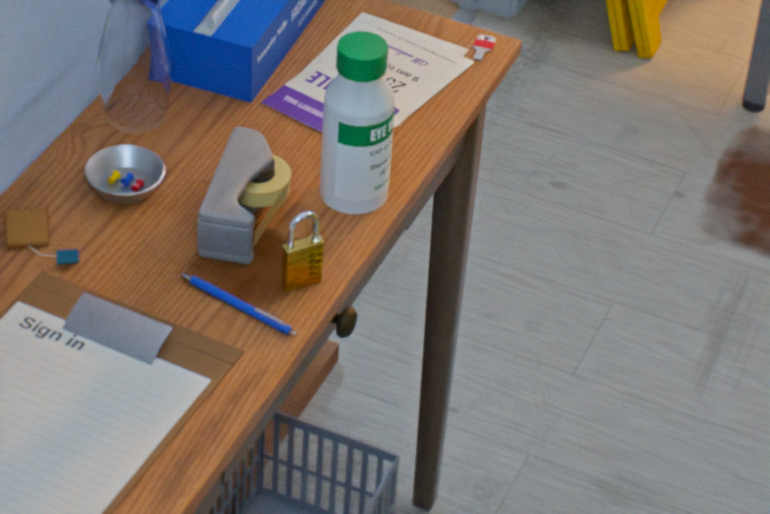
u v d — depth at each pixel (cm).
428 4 383.5
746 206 339.6
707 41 377.2
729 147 352.1
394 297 318.8
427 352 267.3
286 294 205.9
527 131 353.6
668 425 299.0
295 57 238.3
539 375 306.2
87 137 225.0
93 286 205.8
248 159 213.5
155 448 188.2
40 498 182.6
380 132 210.8
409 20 245.1
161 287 206.1
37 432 189.0
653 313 318.0
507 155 348.1
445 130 228.3
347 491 277.2
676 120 357.7
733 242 332.2
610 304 319.3
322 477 277.8
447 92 233.9
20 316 201.2
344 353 308.5
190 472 186.4
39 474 184.9
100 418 190.7
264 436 278.4
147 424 190.3
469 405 300.8
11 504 182.0
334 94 209.8
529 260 326.9
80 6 221.7
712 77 368.2
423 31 243.4
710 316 317.9
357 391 302.2
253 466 279.5
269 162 213.8
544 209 337.1
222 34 228.4
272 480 282.6
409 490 287.1
